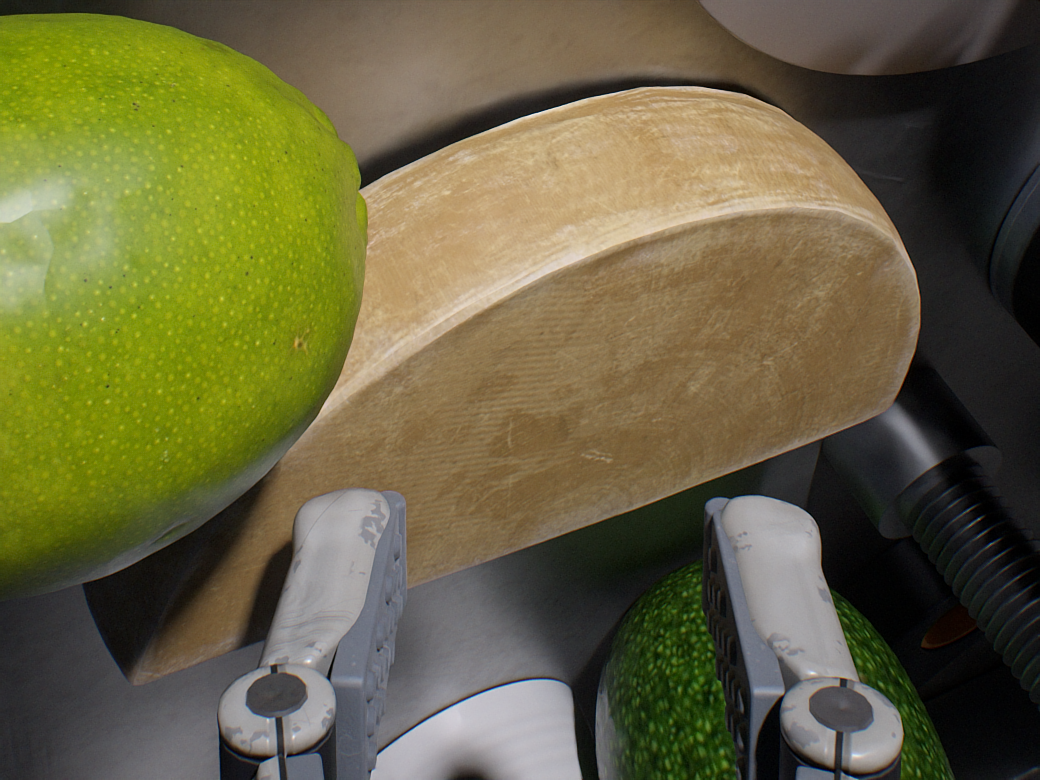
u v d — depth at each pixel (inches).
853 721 6.77
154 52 6.51
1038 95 12.02
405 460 9.05
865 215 9.93
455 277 8.54
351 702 7.11
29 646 10.79
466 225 8.72
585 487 10.18
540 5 8.89
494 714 14.45
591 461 10.01
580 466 9.98
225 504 6.69
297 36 8.21
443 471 9.30
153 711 12.11
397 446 8.93
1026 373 15.39
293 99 6.92
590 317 9.01
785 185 9.45
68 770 12.09
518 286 8.54
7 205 5.80
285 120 6.59
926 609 16.34
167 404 6.02
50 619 10.70
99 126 6.04
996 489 13.84
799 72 10.45
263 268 6.23
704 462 10.78
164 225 6.01
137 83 6.29
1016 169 12.64
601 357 9.30
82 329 5.81
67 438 5.86
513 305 8.61
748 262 9.48
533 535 10.27
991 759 20.31
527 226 8.70
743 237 9.29
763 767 7.13
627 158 9.10
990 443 13.90
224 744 6.85
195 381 6.07
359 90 8.69
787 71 10.38
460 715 14.40
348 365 8.46
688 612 13.76
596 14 9.16
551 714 14.71
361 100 8.75
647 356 9.55
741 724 7.23
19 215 5.80
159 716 12.20
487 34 8.85
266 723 6.79
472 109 9.22
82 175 5.92
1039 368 15.45
